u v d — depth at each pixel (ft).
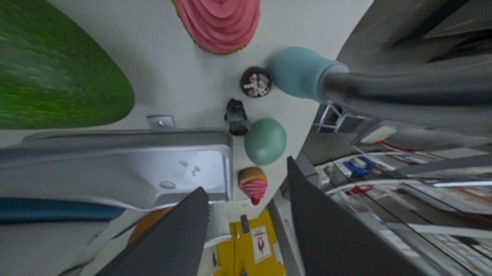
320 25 0.373
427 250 4.918
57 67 0.233
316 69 0.221
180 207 0.201
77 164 0.445
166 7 0.281
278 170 0.905
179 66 0.356
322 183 6.051
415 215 6.625
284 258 3.488
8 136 0.411
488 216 7.278
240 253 2.862
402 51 3.782
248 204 1.260
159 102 0.409
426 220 6.472
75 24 0.266
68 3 0.279
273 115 0.582
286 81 0.318
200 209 0.234
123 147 0.379
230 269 2.695
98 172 0.482
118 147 0.377
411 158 9.124
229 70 0.415
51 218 0.529
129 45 0.306
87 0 0.277
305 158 4.253
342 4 0.362
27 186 0.404
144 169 0.587
